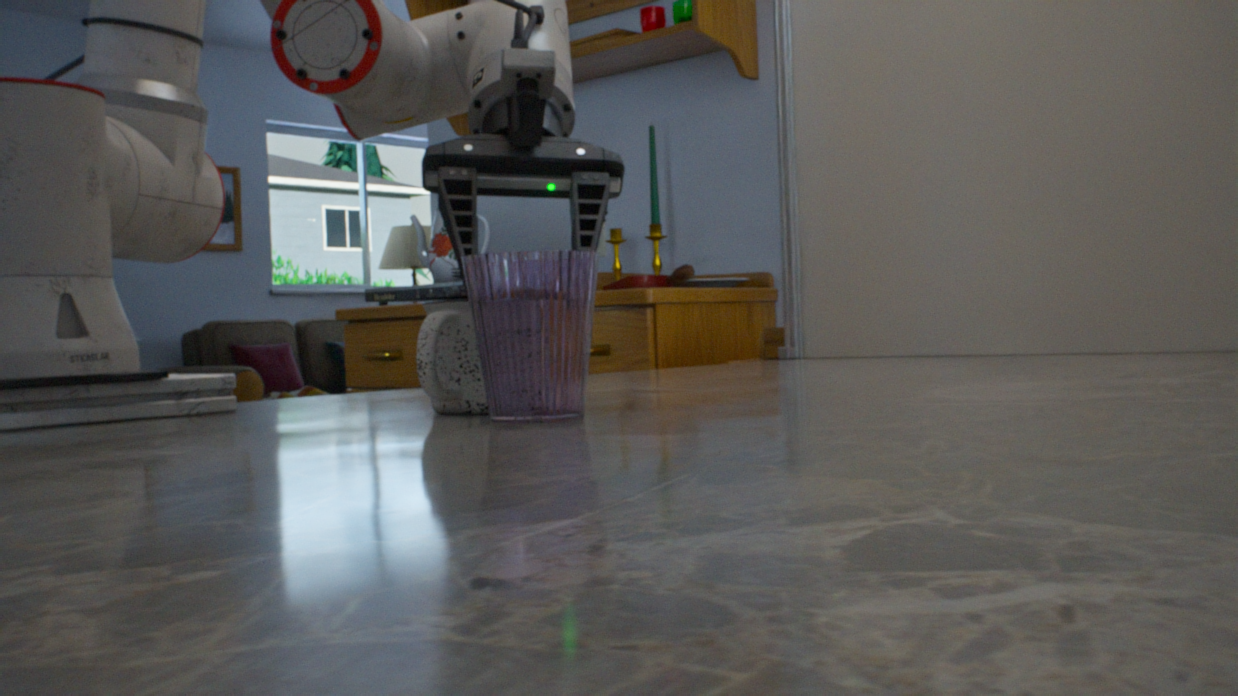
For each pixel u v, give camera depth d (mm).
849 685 179
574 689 182
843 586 245
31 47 5976
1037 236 1543
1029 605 223
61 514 399
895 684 178
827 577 255
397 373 2843
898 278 1676
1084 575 247
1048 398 757
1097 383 893
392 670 196
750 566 269
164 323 6470
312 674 196
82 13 6009
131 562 305
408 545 314
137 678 198
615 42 2649
